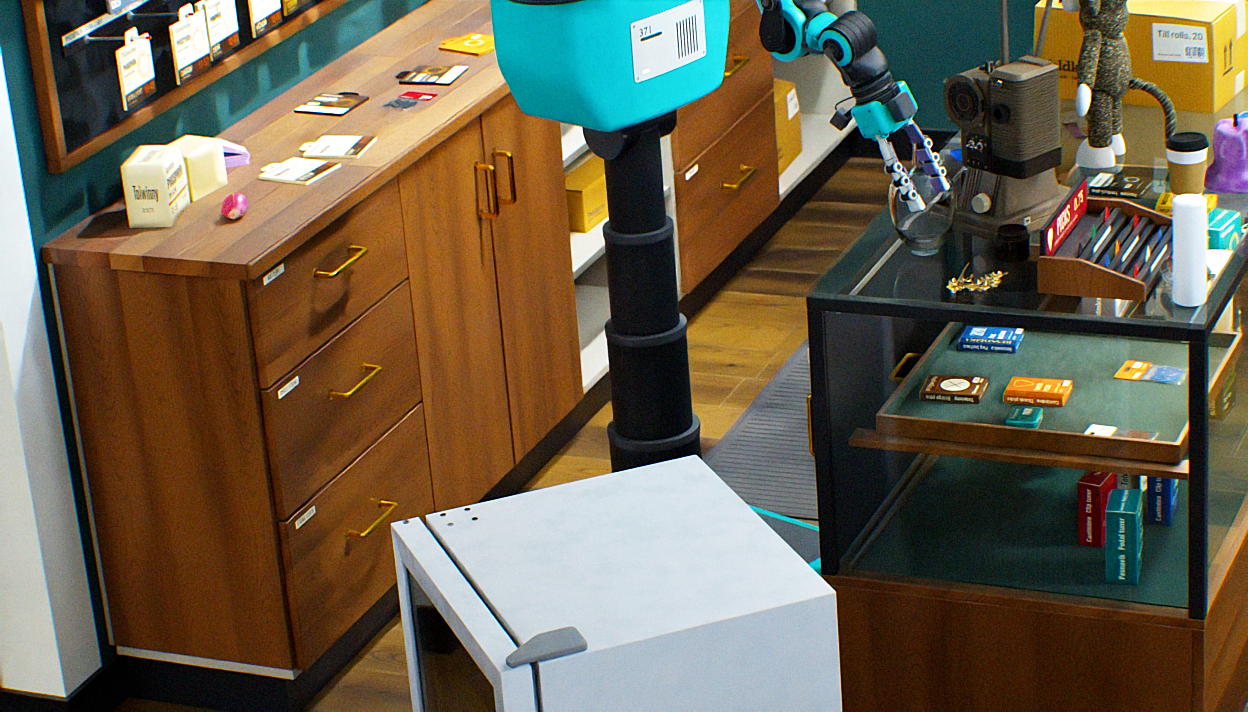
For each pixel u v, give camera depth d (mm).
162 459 5154
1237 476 4867
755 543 3906
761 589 3784
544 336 6052
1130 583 4544
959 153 4981
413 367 5517
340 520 5304
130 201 5096
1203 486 4341
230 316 4973
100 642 5349
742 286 7101
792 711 3804
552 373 6106
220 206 5185
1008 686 4607
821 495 4602
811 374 4523
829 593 3761
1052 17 5178
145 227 5112
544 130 5961
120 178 5271
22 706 5292
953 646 4617
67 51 5036
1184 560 4606
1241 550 4654
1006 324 4361
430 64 5883
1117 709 4547
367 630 5548
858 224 7434
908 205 4374
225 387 5037
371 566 5432
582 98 4767
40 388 5099
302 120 5607
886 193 7630
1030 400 4615
